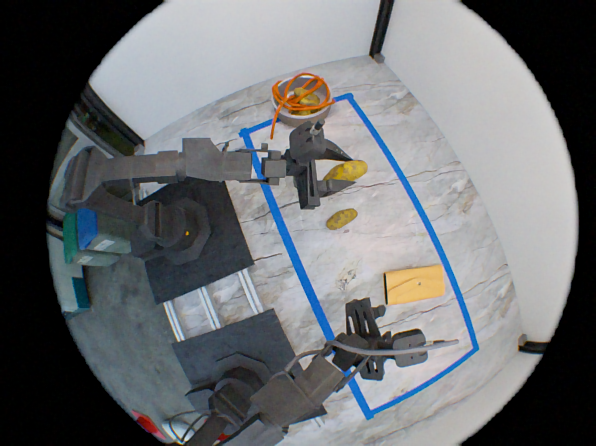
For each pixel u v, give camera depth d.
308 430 0.522
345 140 0.739
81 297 1.210
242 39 0.575
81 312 1.247
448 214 0.680
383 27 0.670
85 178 0.212
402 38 0.642
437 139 0.746
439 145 0.740
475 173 0.672
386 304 0.610
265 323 0.575
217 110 0.778
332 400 0.551
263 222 0.676
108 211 0.329
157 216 0.499
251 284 0.605
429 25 0.480
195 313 0.612
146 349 1.312
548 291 0.416
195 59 0.562
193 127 0.762
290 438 0.512
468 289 0.622
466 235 0.663
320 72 0.819
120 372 1.221
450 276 0.633
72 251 0.912
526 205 0.483
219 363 0.537
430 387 0.549
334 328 0.606
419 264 0.644
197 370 0.536
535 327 0.476
